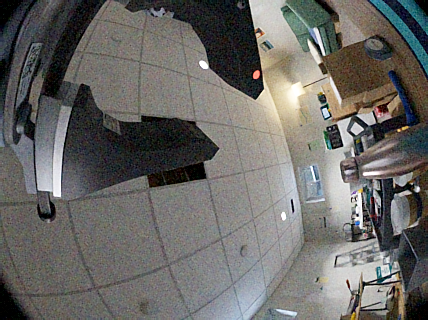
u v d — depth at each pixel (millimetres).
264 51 3088
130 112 1100
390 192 262
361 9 144
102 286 571
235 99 2331
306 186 3491
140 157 60
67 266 461
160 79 1393
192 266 1117
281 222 2435
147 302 718
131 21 1214
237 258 1505
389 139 137
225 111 2043
